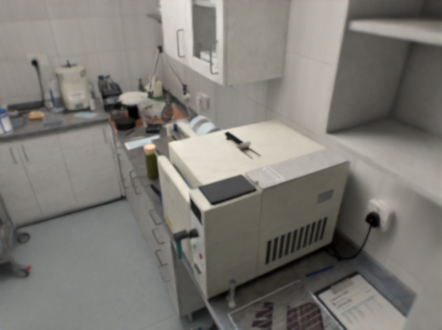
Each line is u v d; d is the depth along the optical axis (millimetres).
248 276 1163
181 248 1141
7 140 2318
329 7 1116
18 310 2076
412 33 608
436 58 827
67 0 2578
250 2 1201
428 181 672
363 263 1249
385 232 1137
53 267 2388
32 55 2640
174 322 2009
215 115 2216
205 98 2222
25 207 2640
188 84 2537
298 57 1324
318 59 1226
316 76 1258
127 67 3058
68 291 2205
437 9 796
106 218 2880
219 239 990
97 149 2709
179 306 1877
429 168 718
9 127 2322
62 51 2732
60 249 2548
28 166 2500
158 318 2033
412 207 1015
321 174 1086
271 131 1359
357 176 1194
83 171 2740
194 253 1103
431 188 649
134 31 2936
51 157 2554
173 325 1992
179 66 2622
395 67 889
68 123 2500
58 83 2834
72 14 2640
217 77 1339
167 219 1377
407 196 1022
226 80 1316
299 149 1218
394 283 1132
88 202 2900
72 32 2702
